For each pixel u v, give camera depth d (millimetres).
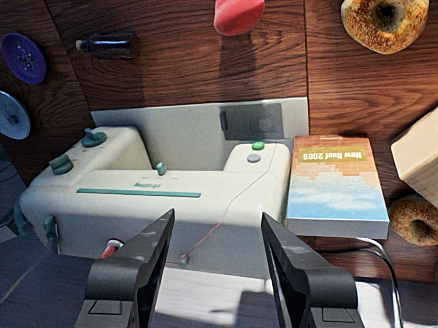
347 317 127
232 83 511
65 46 563
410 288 640
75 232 460
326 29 432
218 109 542
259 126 540
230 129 556
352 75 454
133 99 582
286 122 519
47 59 589
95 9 510
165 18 486
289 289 171
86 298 128
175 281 762
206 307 690
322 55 451
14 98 640
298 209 381
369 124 484
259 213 351
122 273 130
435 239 519
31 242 984
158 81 548
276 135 537
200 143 590
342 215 360
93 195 432
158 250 165
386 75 441
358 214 357
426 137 421
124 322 121
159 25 494
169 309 702
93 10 512
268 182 385
